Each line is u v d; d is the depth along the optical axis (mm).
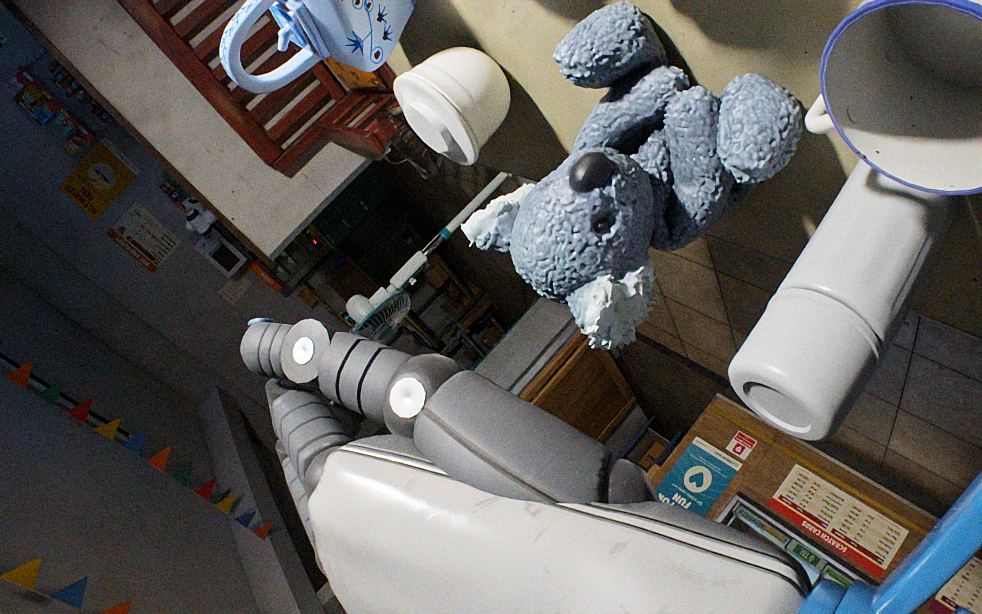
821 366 214
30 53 3104
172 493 3309
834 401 211
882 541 1865
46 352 3236
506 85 517
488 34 491
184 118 1934
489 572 118
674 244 361
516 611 116
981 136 174
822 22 237
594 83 343
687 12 303
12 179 3335
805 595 103
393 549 131
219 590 2828
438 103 479
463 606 123
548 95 507
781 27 260
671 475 2594
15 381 2152
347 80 1982
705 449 2584
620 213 315
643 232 329
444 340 6547
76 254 3840
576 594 109
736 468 2436
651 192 333
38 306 3595
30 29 1453
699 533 115
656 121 354
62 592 1413
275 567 3145
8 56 3013
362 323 2161
